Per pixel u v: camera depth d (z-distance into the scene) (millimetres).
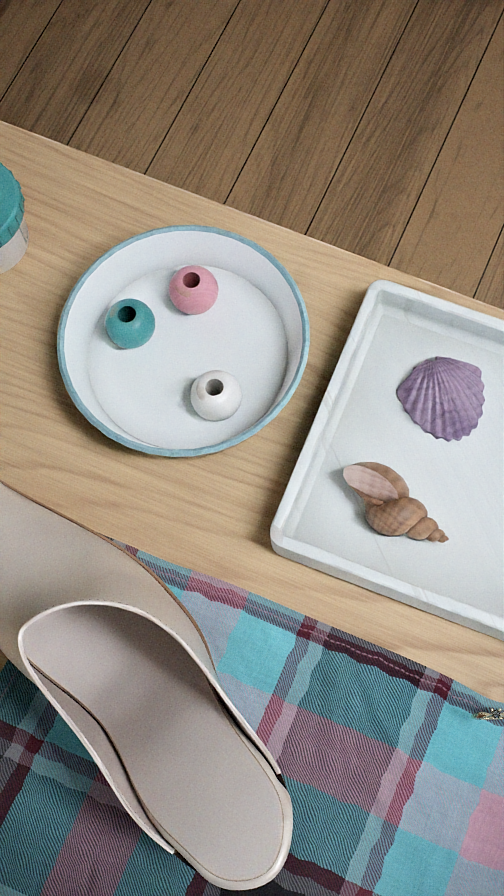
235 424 587
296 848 519
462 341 600
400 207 1502
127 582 492
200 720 478
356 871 515
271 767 460
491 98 1560
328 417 568
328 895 512
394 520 542
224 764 457
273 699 542
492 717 514
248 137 1542
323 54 1588
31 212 636
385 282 590
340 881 514
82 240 629
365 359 596
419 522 545
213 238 601
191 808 449
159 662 524
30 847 520
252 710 540
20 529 525
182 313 609
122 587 482
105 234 630
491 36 1595
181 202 637
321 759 532
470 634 552
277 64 1582
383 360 596
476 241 1484
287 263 623
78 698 527
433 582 555
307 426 590
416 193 1509
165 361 599
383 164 1525
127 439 559
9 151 650
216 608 557
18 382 600
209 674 457
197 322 607
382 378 593
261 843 435
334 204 1505
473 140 1537
